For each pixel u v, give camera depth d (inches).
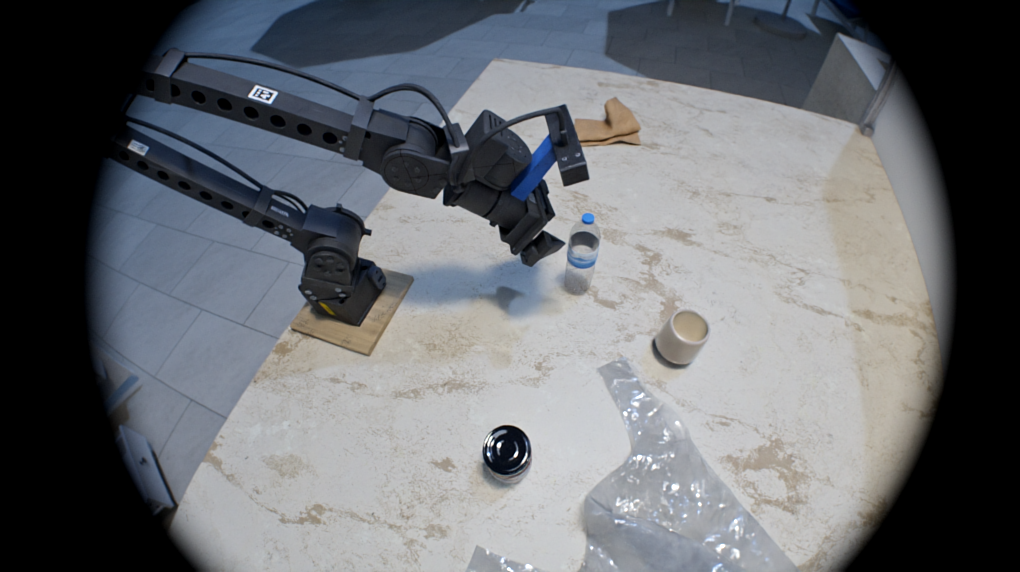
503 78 45.01
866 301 25.55
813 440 20.27
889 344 23.44
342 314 24.06
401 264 28.71
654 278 27.32
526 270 28.05
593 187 33.12
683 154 35.61
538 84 43.91
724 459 20.06
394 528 18.60
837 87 53.38
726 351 23.84
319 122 14.54
